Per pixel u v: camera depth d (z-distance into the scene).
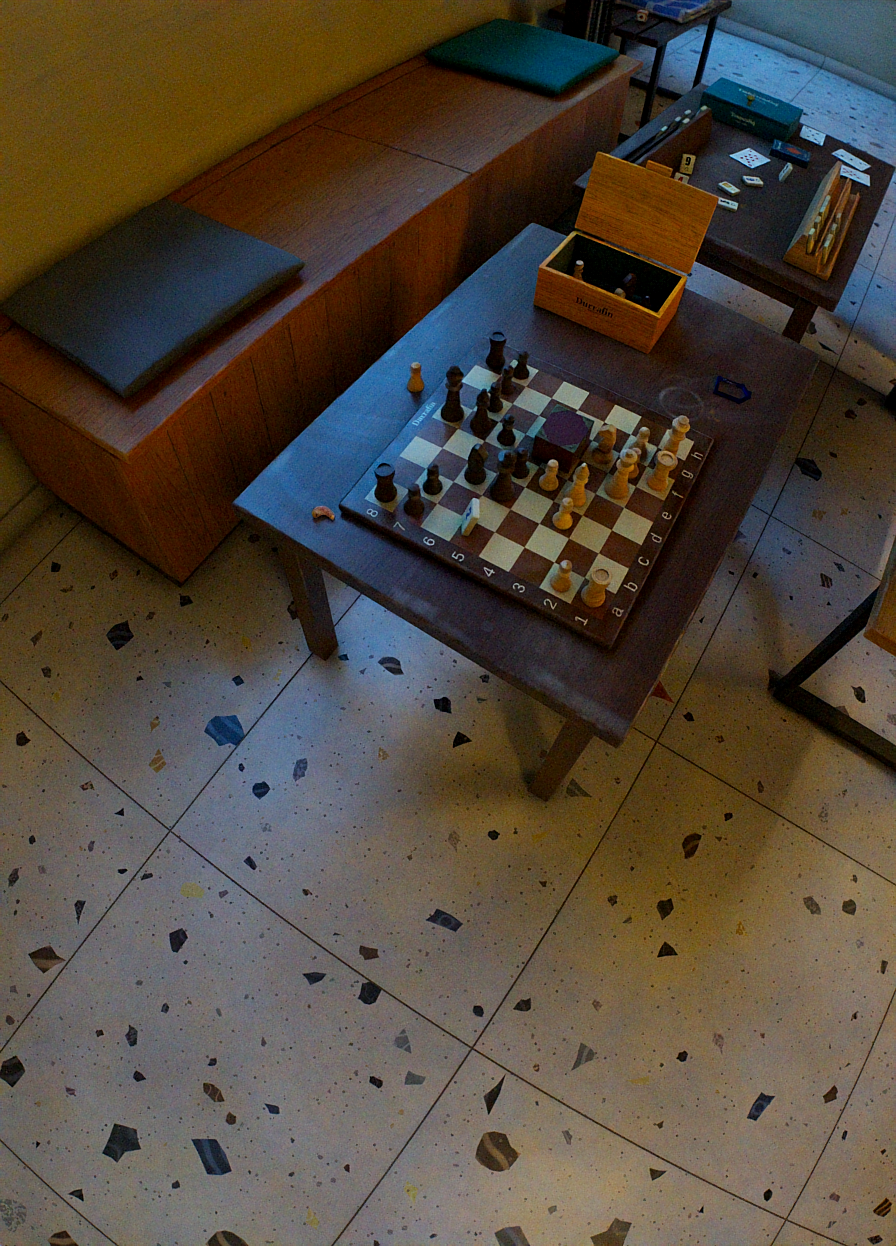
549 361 1.040
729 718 1.279
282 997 1.039
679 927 1.106
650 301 1.024
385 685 1.290
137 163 1.161
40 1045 0.972
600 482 0.916
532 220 1.741
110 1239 0.835
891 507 1.528
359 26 1.390
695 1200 0.899
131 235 1.125
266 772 1.208
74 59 0.920
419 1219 0.887
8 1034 0.974
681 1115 0.964
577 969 1.074
